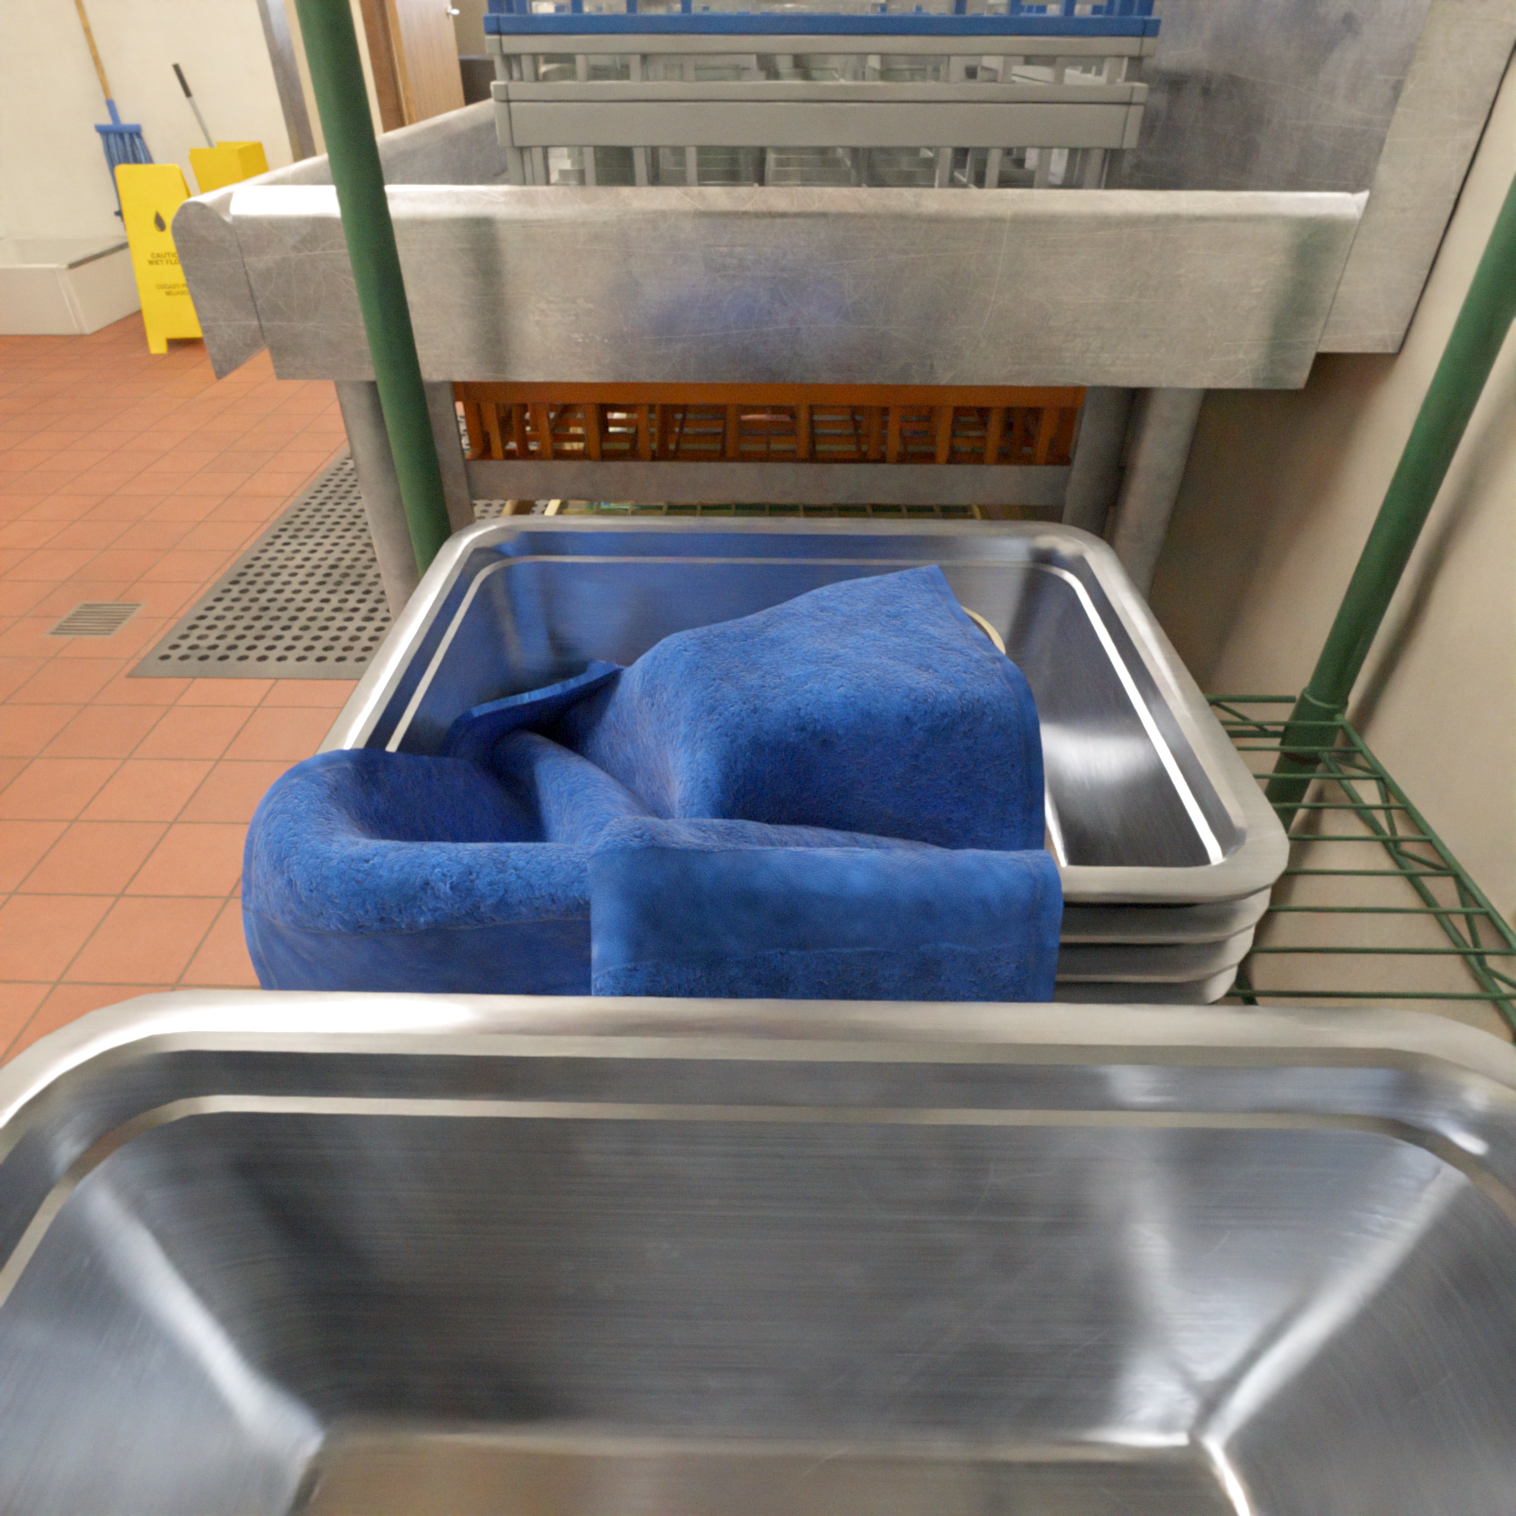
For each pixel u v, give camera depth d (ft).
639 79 2.433
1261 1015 0.685
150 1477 0.703
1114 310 1.987
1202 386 2.074
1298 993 1.495
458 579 1.500
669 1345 0.848
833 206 1.895
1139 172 3.013
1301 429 2.413
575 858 0.966
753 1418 0.902
